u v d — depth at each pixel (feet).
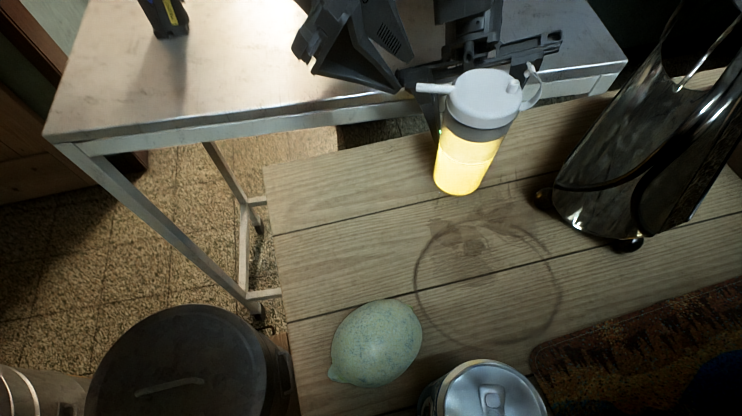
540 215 1.190
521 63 0.939
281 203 1.262
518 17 1.539
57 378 2.244
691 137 0.697
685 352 0.970
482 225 1.184
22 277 4.332
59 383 2.198
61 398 2.106
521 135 1.345
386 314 0.830
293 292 1.112
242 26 1.607
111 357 1.861
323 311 1.081
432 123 1.162
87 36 1.632
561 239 1.147
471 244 1.155
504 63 1.026
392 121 5.160
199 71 1.485
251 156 5.000
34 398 1.931
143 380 1.794
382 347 0.793
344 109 1.439
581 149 1.049
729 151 0.889
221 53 1.530
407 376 0.987
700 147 1.029
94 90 1.465
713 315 1.010
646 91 1.174
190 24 1.633
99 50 1.581
